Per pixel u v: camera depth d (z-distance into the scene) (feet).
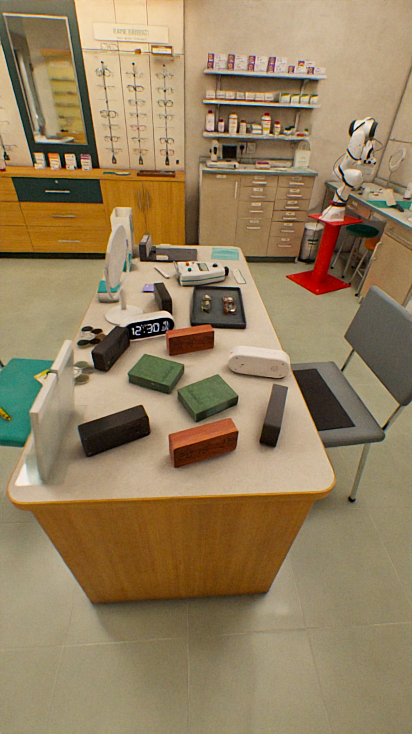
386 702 3.091
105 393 2.835
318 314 8.941
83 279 10.177
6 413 3.762
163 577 3.226
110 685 3.117
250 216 10.630
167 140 9.891
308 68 9.006
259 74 8.968
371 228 10.297
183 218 10.603
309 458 2.378
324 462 2.356
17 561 3.923
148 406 2.731
